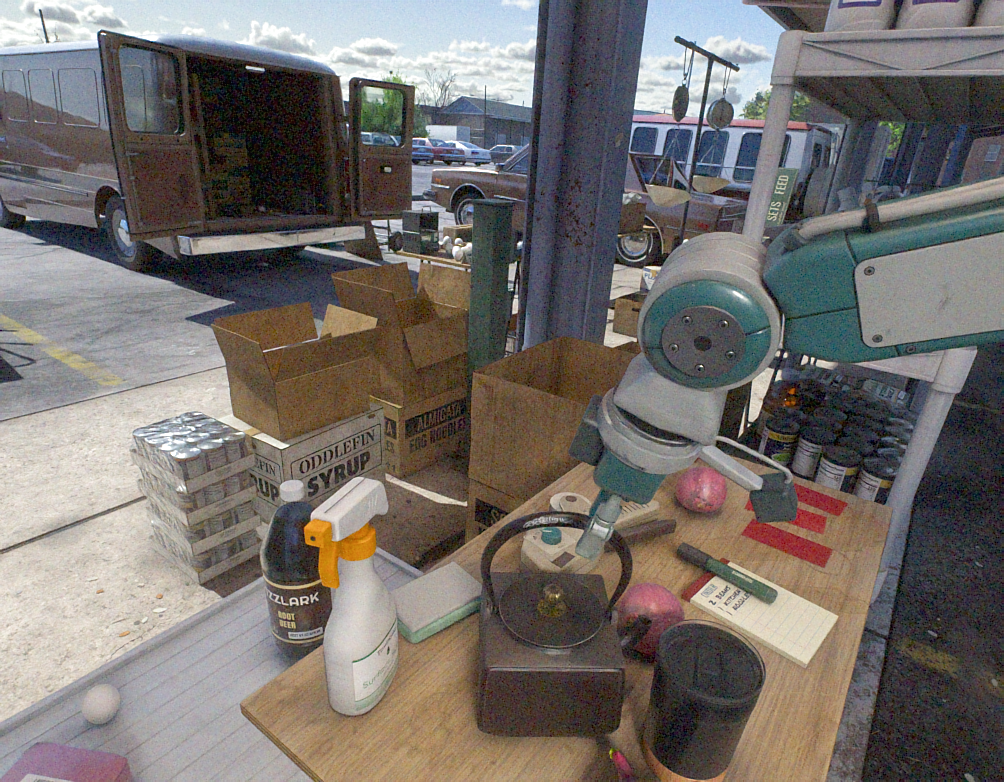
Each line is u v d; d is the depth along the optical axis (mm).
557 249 1946
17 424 2534
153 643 926
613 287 6037
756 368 298
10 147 5969
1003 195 231
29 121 5569
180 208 4332
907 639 1712
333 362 1914
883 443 1201
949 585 1957
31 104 5460
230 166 5292
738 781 509
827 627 680
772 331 287
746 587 722
